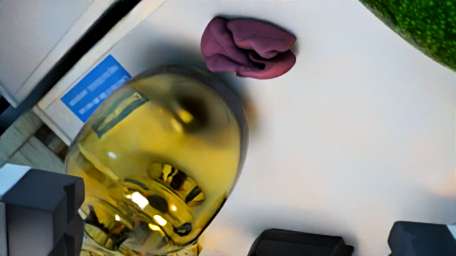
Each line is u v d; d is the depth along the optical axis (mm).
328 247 399
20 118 514
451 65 167
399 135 299
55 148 534
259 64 278
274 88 324
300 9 273
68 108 479
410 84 270
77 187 94
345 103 303
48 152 526
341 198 368
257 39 279
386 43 260
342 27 267
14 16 417
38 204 83
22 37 433
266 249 426
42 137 536
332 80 296
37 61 448
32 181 90
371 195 349
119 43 371
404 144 302
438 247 86
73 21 380
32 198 84
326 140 334
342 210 377
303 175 371
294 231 428
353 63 280
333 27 270
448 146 285
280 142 358
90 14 362
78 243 99
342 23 265
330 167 350
